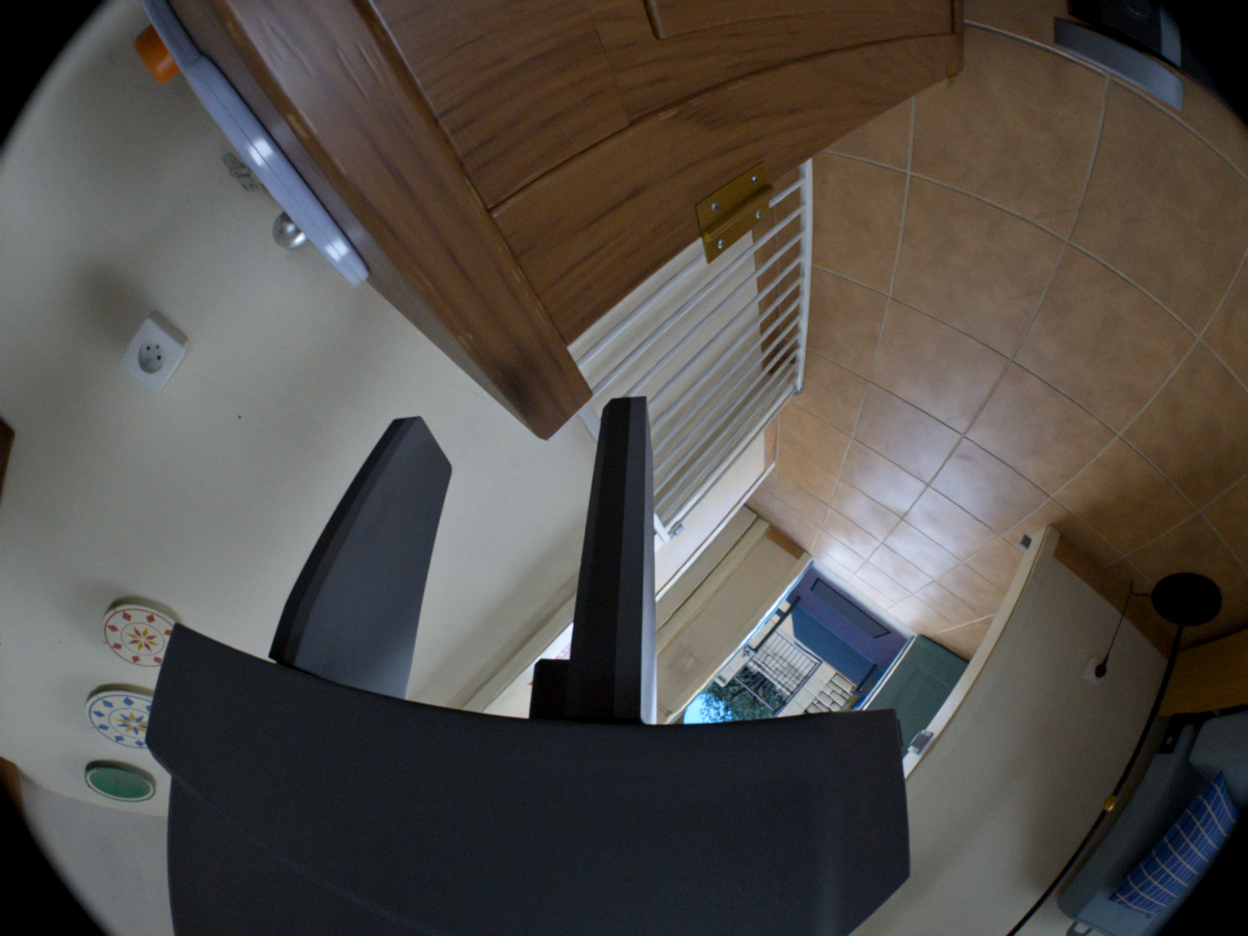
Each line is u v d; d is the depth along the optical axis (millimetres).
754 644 6567
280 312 374
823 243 877
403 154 67
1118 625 579
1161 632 504
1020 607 781
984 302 643
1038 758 569
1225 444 224
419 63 62
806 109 158
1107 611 651
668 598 2805
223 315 318
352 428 531
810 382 1364
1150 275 273
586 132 104
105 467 245
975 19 221
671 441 1213
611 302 155
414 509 84
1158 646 492
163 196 186
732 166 153
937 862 542
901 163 562
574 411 154
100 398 216
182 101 135
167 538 352
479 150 88
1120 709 493
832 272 931
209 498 393
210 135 190
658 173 132
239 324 339
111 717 256
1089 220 329
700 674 2556
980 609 1440
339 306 429
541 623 1185
